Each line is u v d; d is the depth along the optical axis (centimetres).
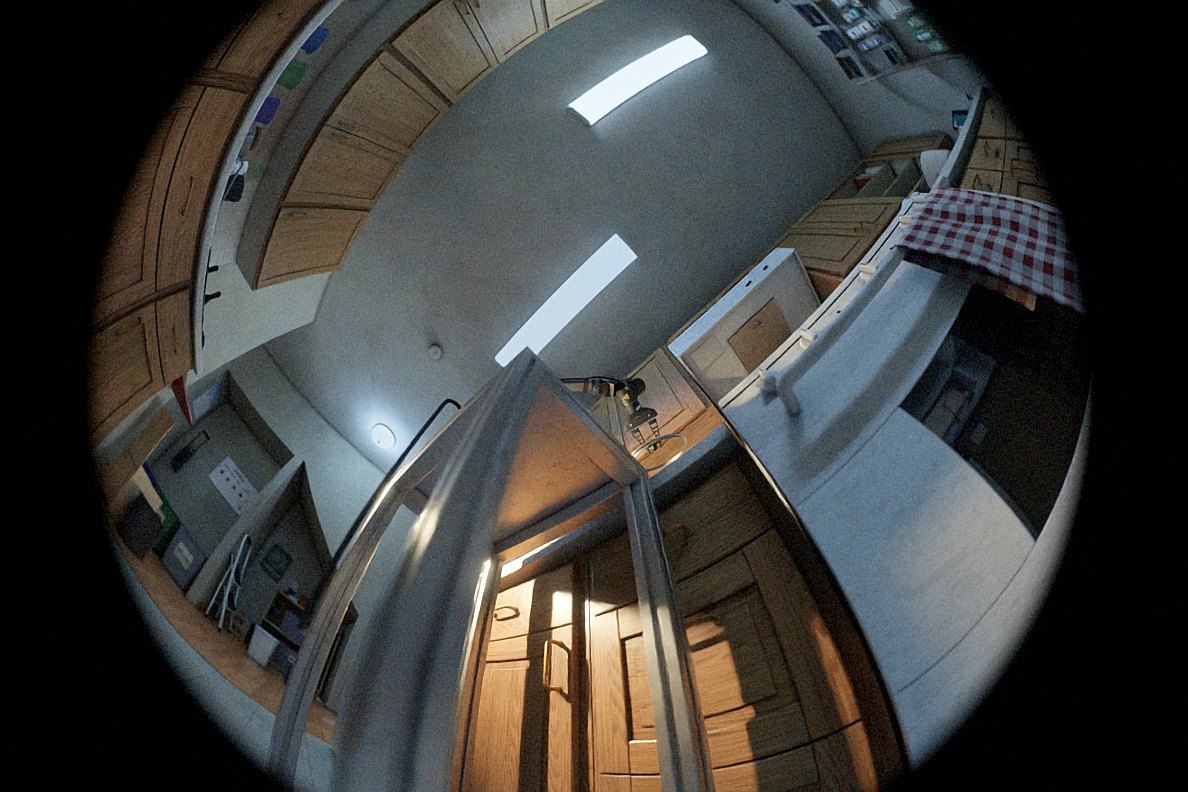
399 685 5.7
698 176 151.4
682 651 21.9
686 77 115.9
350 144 69.9
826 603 19.3
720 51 99.8
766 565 28.0
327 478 193.4
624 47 105.5
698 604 30.7
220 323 70.5
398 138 94.2
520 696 33.3
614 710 23.5
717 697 18.2
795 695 12.6
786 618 20.8
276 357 192.7
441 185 149.3
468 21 48.0
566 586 51.2
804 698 11.4
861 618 10.8
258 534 118.9
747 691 16.6
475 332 195.5
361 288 175.0
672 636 23.2
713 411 103.6
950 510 9.0
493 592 51.4
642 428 125.8
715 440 47.6
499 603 60.9
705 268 179.1
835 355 30.6
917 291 21.2
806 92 105.0
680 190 156.4
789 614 20.9
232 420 143.4
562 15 71.1
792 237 127.1
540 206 160.9
